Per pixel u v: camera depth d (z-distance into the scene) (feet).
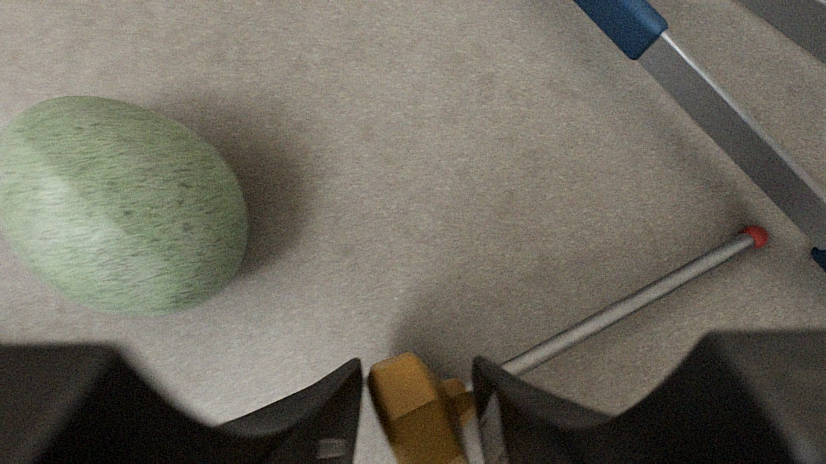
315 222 0.557
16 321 0.539
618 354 0.544
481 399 0.411
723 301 0.553
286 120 0.571
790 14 0.545
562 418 0.243
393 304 0.547
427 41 0.586
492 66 0.583
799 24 0.547
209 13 0.586
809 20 0.536
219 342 0.540
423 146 0.570
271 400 0.533
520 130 0.574
